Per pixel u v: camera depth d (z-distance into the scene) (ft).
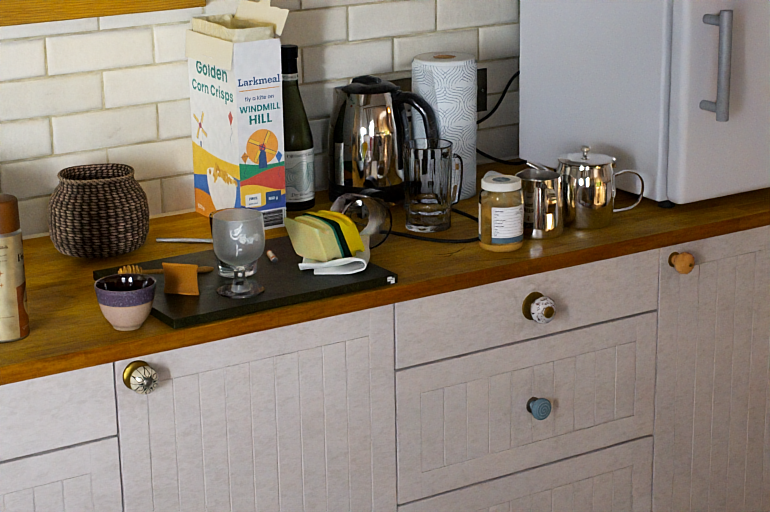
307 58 10.275
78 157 9.632
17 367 7.580
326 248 8.703
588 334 9.443
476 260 9.012
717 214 9.829
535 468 9.474
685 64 9.501
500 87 11.096
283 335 8.370
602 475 9.758
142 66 9.726
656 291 9.641
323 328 8.487
